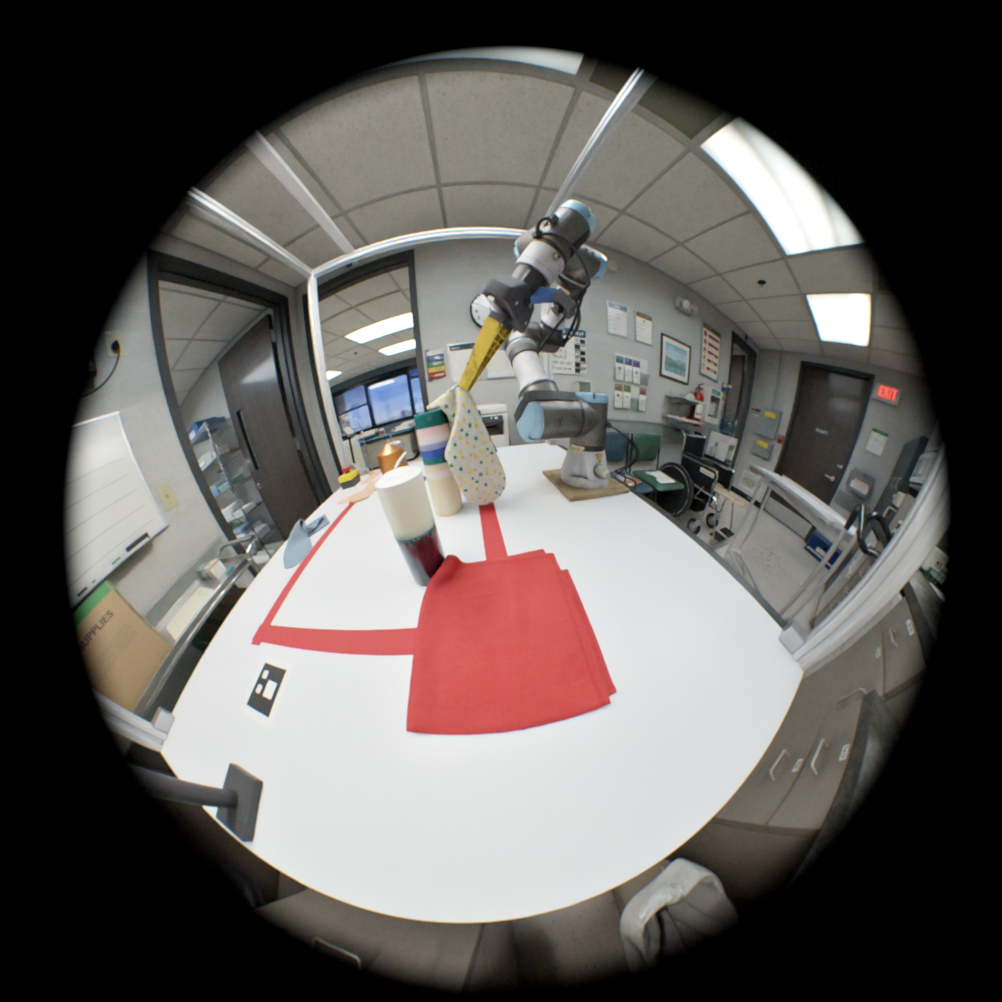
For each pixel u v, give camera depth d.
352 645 0.173
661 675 0.128
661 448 1.819
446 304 0.956
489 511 0.404
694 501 1.828
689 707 0.094
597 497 0.418
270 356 0.634
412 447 4.510
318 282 0.545
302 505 1.368
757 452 1.627
